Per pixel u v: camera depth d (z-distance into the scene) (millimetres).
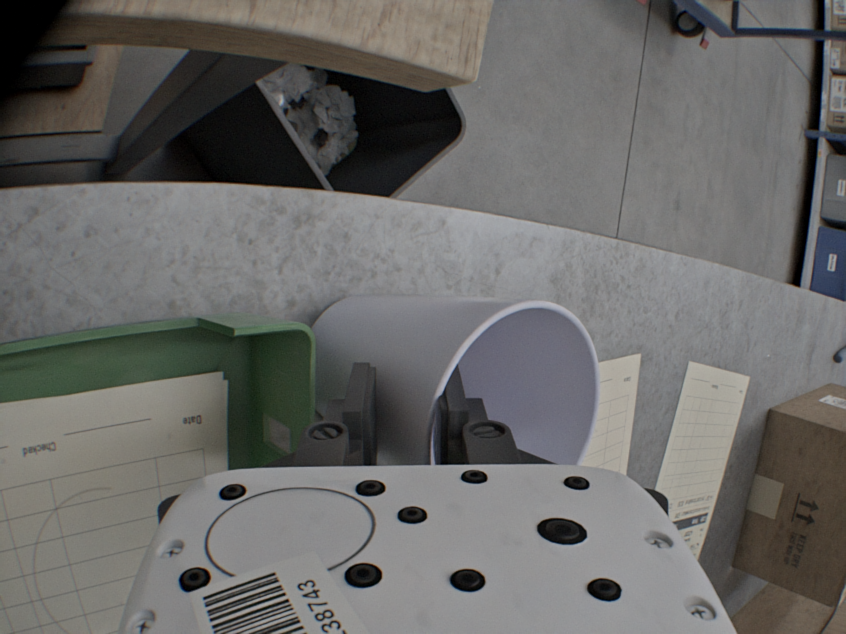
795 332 704
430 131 775
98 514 170
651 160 1846
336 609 72
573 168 1582
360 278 246
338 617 70
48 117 453
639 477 488
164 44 147
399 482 108
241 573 76
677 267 444
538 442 235
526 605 79
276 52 181
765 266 2796
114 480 174
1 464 131
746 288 553
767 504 712
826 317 805
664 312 447
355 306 223
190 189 173
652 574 91
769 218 2701
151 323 168
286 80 714
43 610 151
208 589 72
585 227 1696
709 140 2091
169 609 67
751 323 584
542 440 235
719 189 2245
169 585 72
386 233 249
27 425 139
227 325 163
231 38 157
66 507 158
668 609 83
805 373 783
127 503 180
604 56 1526
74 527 162
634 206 1846
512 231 307
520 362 237
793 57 2533
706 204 2194
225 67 266
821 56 2848
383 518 94
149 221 164
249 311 210
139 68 657
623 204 1800
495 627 74
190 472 201
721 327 531
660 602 85
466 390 257
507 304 178
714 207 2249
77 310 151
